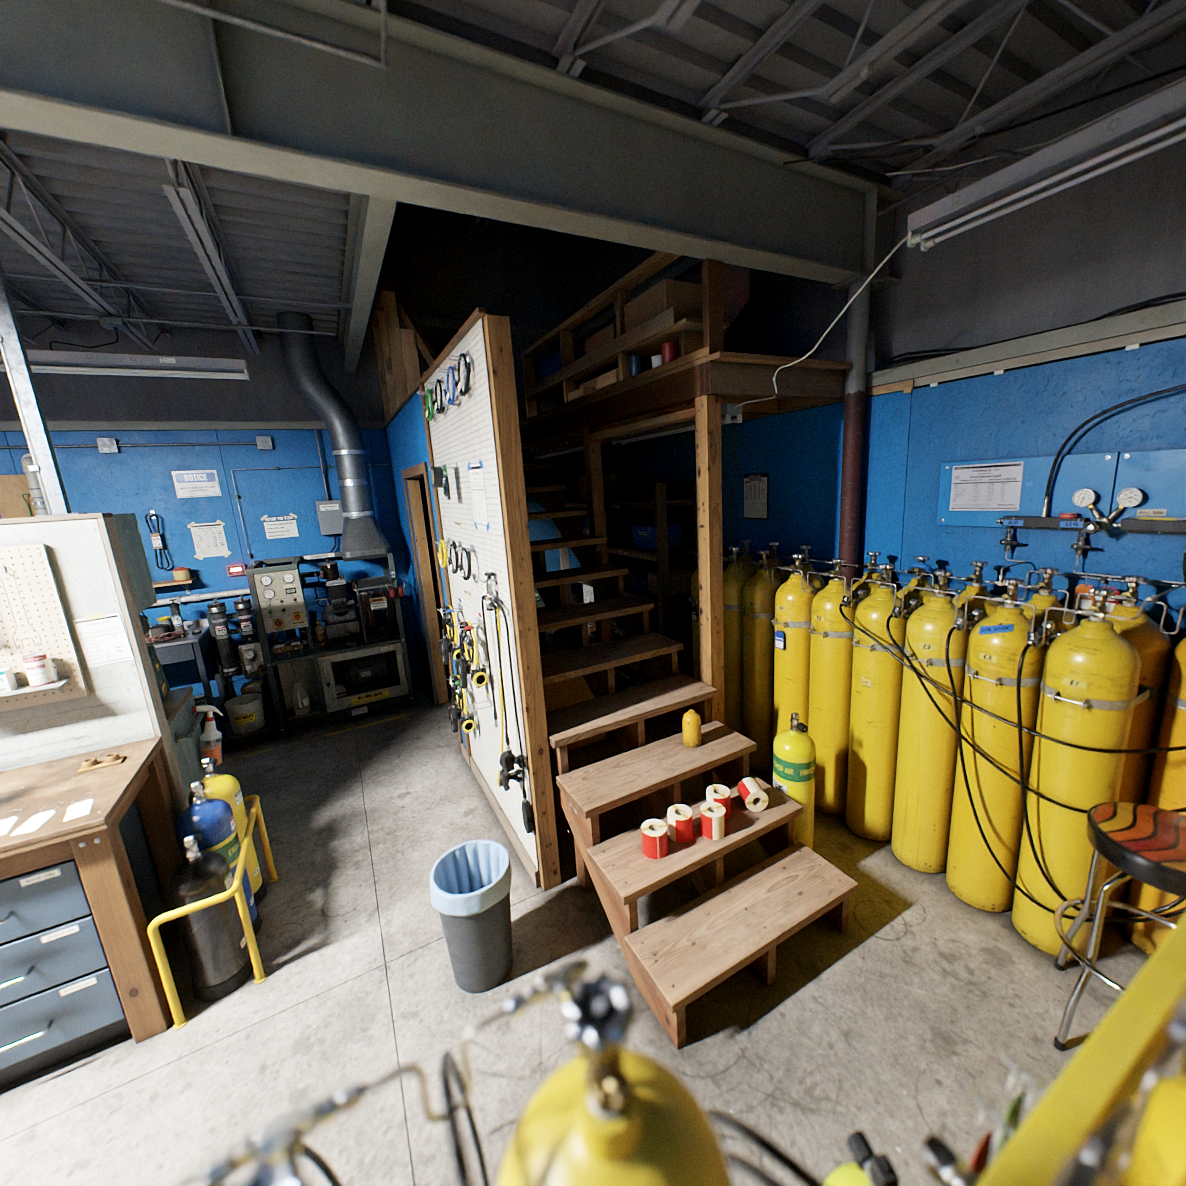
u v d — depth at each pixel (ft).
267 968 6.614
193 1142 4.847
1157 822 4.870
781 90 6.335
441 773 10.952
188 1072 5.452
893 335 8.922
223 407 13.884
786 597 8.889
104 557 6.505
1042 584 6.579
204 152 4.410
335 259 10.118
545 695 11.021
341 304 9.973
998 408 7.283
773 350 11.232
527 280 17.221
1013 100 5.227
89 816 5.279
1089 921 5.849
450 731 12.849
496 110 5.419
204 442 13.377
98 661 6.631
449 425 8.193
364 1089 1.456
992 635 6.156
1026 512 7.129
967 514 7.789
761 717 10.010
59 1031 5.452
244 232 8.681
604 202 6.145
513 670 7.107
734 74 5.903
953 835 6.995
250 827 7.169
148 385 13.054
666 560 12.510
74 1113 5.144
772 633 9.621
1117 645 5.323
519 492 6.424
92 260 9.308
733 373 7.698
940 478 8.049
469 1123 2.686
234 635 14.362
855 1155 2.742
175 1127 4.974
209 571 13.858
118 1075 5.466
